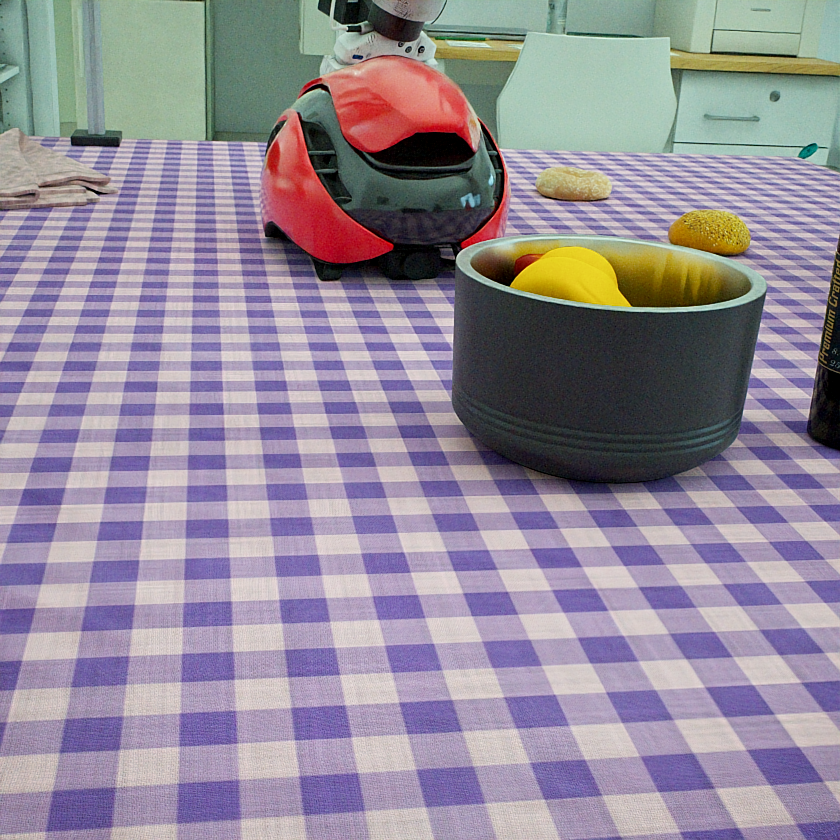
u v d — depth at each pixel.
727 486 0.648
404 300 0.955
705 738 0.437
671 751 0.429
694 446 0.624
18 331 0.833
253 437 0.678
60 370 0.764
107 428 0.679
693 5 3.164
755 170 1.645
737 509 0.621
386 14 1.182
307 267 1.036
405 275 1.007
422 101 0.944
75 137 1.547
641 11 3.584
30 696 0.440
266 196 1.050
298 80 6.434
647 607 0.523
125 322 0.864
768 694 0.465
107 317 0.873
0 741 0.415
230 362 0.795
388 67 0.986
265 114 6.477
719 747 0.432
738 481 0.655
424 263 1.007
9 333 0.828
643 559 0.565
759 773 0.420
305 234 0.996
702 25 3.172
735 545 0.583
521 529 0.587
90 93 1.550
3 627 0.482
